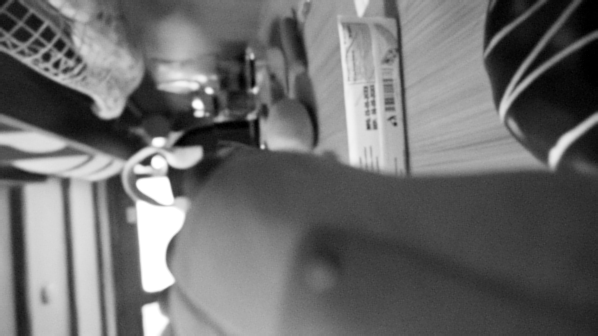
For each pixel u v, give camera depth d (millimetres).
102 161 918
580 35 87
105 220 3336
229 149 91
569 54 87
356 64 190
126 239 3471
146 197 605
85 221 2837
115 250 3413
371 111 192
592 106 81
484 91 144
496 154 141
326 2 311
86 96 679
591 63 85
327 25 314
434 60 173
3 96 402
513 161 133
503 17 98
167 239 65
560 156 88
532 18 92
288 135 347
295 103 378
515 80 95
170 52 753
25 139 605
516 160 132
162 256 63
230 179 51
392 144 197
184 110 1249
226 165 55
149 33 658
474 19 145
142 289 3456
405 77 200
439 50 169
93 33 357
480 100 146
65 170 825
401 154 200
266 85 469
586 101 82
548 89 88
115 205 3461
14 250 1823
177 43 714
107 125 798
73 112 606
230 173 52
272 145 362
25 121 445
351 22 194
